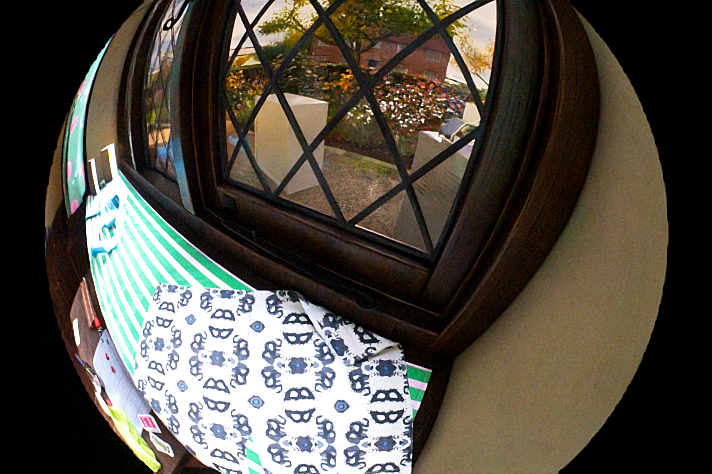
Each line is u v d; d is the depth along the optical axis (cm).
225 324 25.5
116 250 27.8
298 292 29.9
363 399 21.4
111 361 18.4
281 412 18.6
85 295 23.5
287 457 14.0
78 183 24.8
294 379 22.1
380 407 20.7
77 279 51.6
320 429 16.7
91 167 30.3
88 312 20.7
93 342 16.0
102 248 23.1
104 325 25.0
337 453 15.4
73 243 30.2
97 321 21.8
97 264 22.4
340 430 18.0
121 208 37.6
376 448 16.4
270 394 20.0
